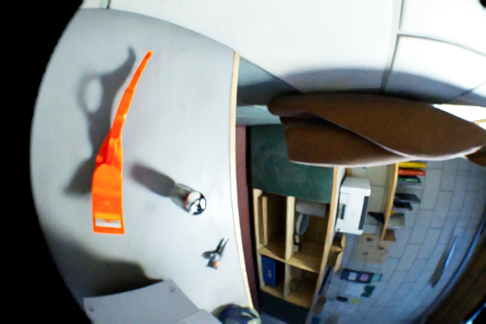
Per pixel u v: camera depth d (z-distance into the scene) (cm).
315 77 29.6
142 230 9.4
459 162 89.1
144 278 8.1
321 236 176.6
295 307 142.6
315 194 120.4
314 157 39.2
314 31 14.3
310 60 22.2
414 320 88.0
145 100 9.5
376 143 29.5
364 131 29.5
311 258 148.3
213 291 15.9
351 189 115.5
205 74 14.7
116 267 5.8
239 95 44.2
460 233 81.6
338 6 9.4
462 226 81.3
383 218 127.5
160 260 10.4
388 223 119.4
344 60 20.8
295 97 39.0
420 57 13.2
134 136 9.1
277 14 11.6
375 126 28.2
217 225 17.8
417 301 98.2
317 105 33.4
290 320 150.8
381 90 32.3
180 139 13.3
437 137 22.3
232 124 19.4
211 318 5.7
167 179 12.2
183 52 11.7
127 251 7.5
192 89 13.7
